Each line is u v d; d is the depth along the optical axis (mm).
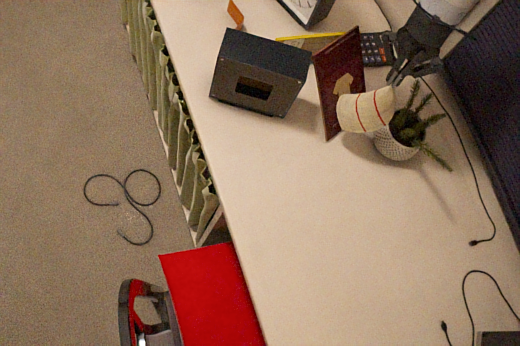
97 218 1866
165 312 1347
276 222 1023
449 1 657
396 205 1035
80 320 1735
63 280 1785
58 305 1753
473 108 1036
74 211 1874
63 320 1735
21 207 1878
